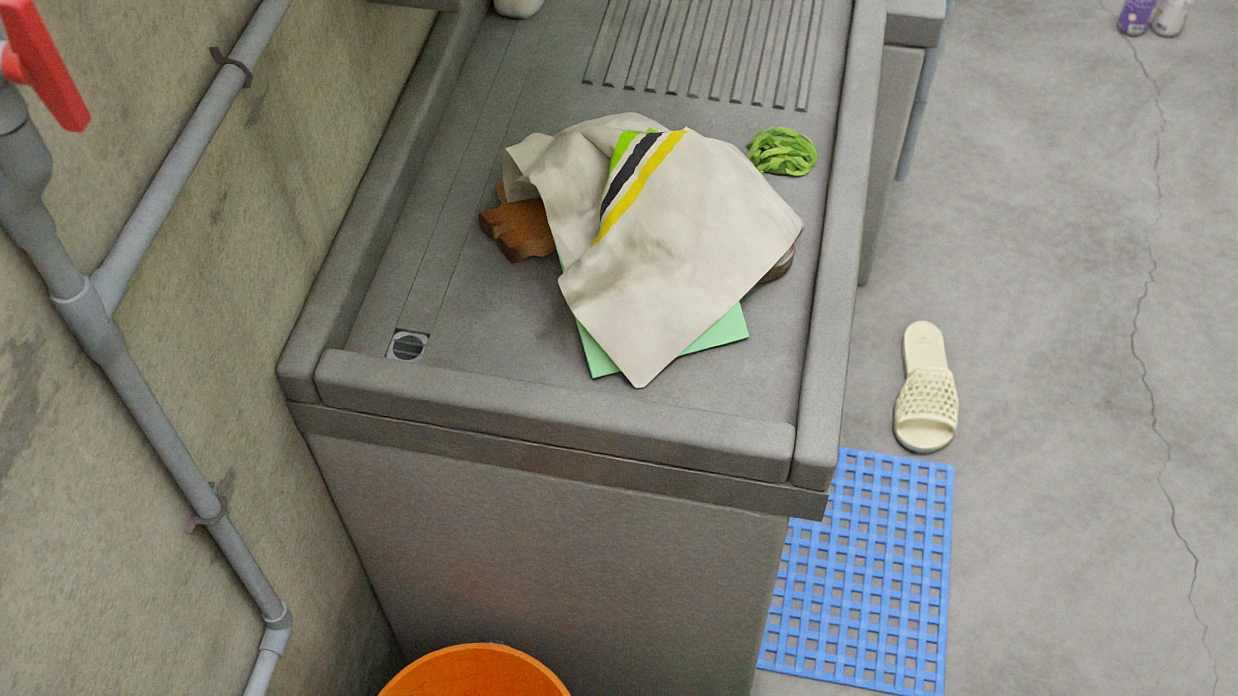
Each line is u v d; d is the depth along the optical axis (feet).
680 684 5.250
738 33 4.939
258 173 3.430
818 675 5.770
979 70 8.407
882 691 5.727
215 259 3.254
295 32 3.522
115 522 2.946
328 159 3.922
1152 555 6.146
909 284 7.250
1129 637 5.882
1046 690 5.729
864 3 4.757
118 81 2.660
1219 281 7.231
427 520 4.389
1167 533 6.220
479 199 4.395
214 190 3.186
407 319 4.065
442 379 3.688
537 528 4.250
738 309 3.974
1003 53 8.513
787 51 4.836
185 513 3.311
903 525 6.253
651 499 3.893
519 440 3.769
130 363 2.753
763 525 3.880
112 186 2.704
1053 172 7.799
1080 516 6.289
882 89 5.959
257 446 3.722
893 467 6.459
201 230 3.150
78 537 2.790
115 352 2.673
